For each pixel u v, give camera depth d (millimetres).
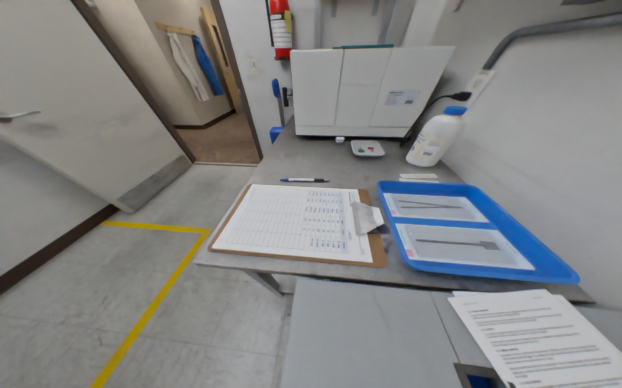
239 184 1729
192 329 798
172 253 1117
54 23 949
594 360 178
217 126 3278
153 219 1362
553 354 183
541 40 336
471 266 276
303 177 497
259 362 708
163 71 2426
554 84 311
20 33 844
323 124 682
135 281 978
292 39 1060
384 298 229
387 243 316
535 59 343
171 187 1706
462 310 216
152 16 2085
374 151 621
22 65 855
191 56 2717
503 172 386
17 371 698
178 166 1846
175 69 2453
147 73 2469
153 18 2098
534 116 337
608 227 241
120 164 1302
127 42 2193
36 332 799
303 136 762
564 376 170
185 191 1650
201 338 772
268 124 1551
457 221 351
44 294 931
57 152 984
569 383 166
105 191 1217
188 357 723
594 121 262
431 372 175
